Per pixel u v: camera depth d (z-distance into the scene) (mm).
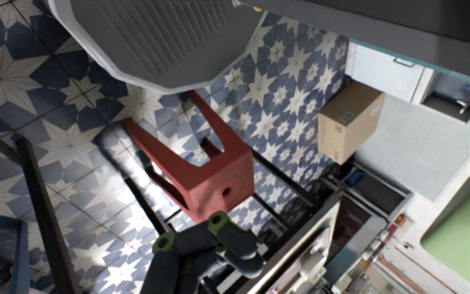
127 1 617
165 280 144
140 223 1430
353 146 2282
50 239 597
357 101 2065
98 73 904
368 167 2953
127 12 628
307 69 1693
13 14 695
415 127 2185
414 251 3212
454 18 396
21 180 922
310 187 2893
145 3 643
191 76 839
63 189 1042
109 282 1519
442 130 2018
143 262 1630
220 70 902
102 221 1252
